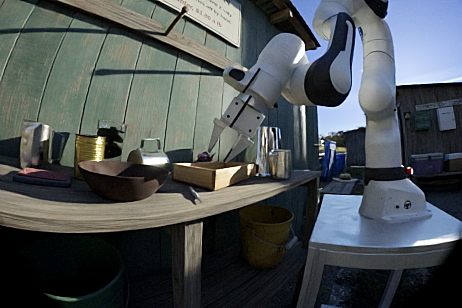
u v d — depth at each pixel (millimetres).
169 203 257
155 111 581
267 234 547
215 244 670
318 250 256
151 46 591
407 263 141
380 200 306
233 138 853
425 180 2010
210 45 820
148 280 391
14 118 244
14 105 246
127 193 211
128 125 503
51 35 328
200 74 756
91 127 415
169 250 514
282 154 569
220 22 874
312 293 220
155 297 320
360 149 7784
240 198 327
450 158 1543
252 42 1107
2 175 122
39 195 136
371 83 346
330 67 259
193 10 744
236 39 956
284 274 480
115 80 485
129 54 526
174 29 674
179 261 228
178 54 678
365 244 210
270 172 543
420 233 171
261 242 547
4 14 193
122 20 489
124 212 185
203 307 315
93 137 297
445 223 153
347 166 8090
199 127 714
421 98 2923
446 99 2365
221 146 788
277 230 552
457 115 1691
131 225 173
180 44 665
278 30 1472
